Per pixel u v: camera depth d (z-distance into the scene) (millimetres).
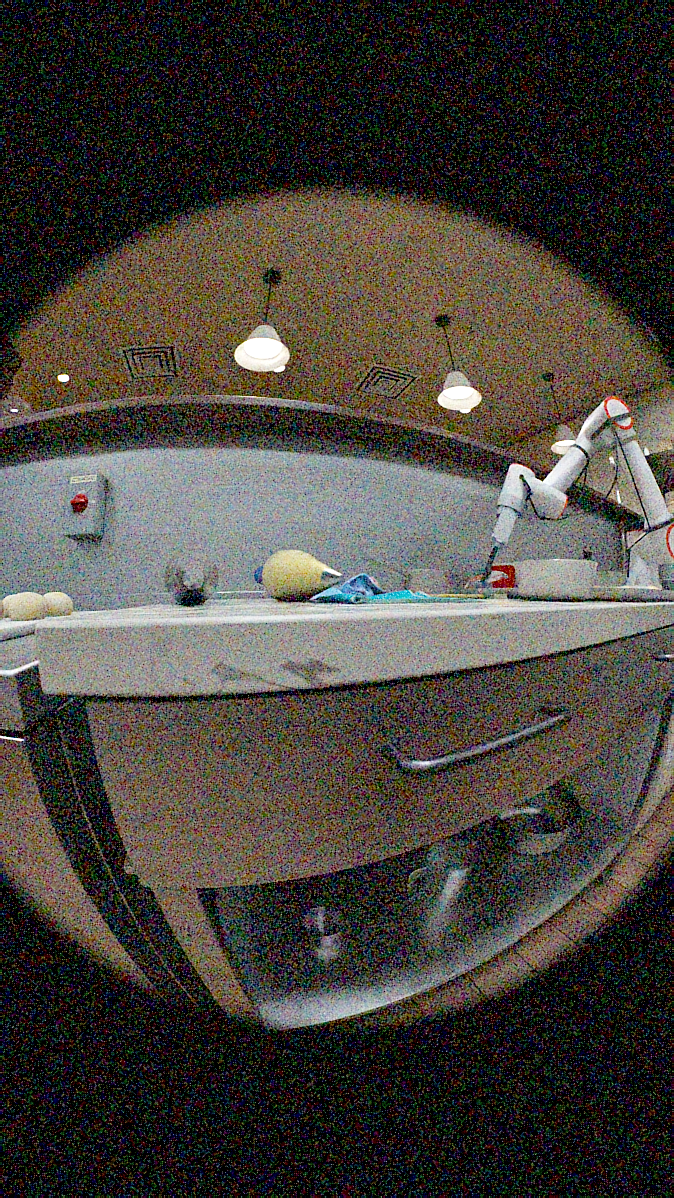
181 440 795
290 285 1248
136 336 1439
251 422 818
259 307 1416
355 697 190
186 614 179
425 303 1353
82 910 135
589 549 1341
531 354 1612
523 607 221
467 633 198
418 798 209
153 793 156
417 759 172
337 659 173
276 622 163
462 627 196
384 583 994
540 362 1670
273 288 1261
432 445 965
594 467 2214
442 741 212
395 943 411
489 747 180
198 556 393
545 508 758
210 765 166
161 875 156
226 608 256
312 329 1668
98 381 1793
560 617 230
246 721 172
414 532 1018
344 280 1216
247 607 272
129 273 893
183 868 161
